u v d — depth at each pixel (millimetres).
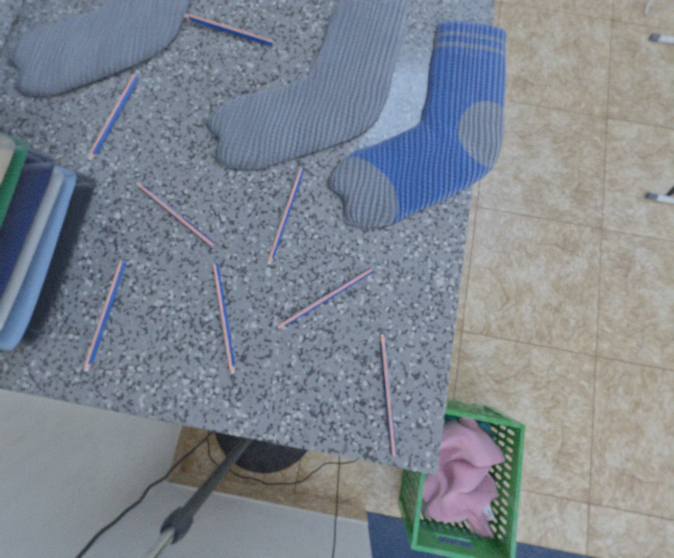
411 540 893
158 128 352
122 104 354
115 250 328
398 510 1097
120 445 768
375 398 305
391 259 329
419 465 295
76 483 647
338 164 343
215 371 308
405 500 1042
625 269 1252
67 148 347
